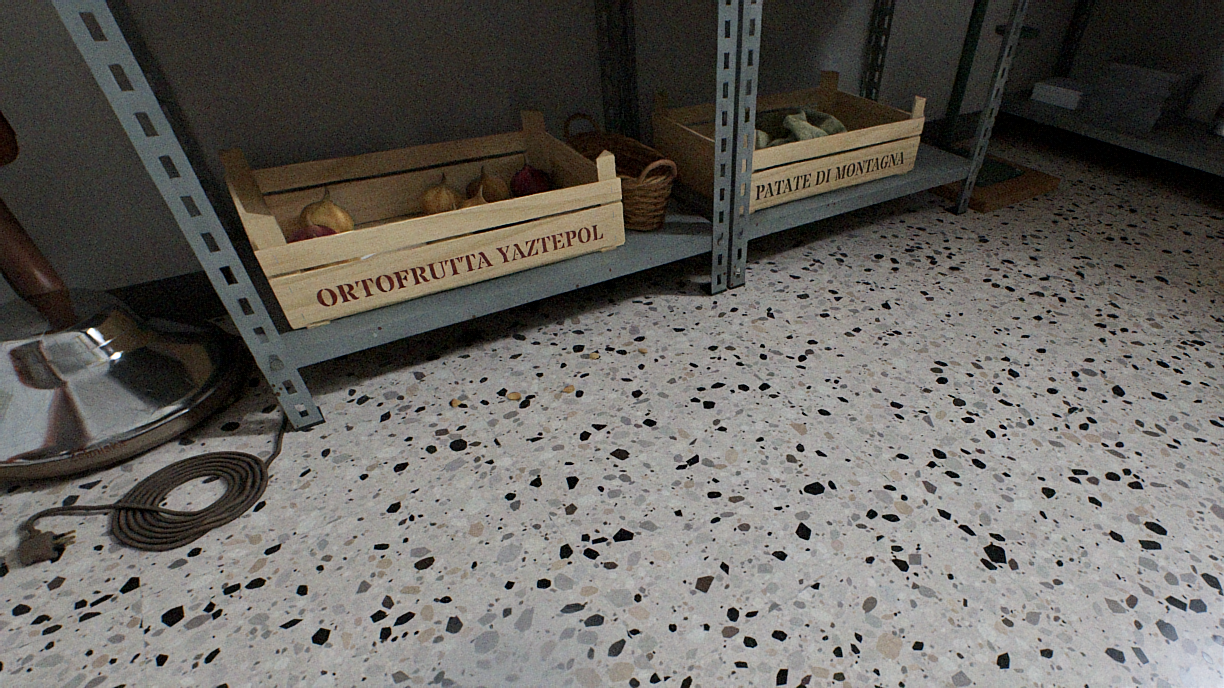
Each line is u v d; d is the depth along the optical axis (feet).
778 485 2.694
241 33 2.916
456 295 2.995
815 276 4.151
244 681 1.953
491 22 3.489
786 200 3.999
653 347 3.439
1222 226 5.136
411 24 3.279
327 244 2.580
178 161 2.069
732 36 3.008
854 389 3.235
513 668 2.021
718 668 2.057
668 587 2.282
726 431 2.943
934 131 6.243
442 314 2.918
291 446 2.736
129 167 2.940
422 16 3.288
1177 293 4.207
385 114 3.430
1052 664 2.123
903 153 4.426
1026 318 3.864
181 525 2.369
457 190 3.676
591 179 3.446
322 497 2.527
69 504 2.441
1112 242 4.791
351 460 2.689
